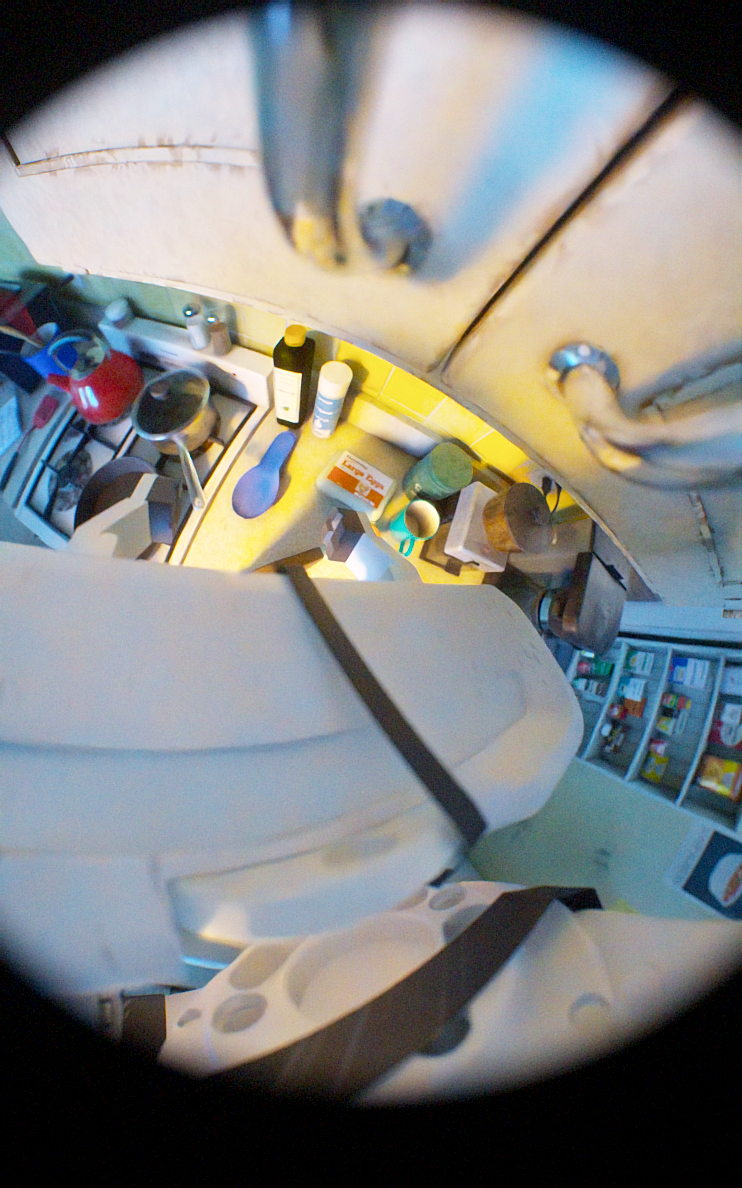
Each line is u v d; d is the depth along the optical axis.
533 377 0.057
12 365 0.213
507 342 0.051
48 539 0.360
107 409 0.379
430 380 0.097
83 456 0.411
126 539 0.058
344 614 0.062
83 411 0.345
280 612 0.054
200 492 0.404
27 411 0.319
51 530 0.365
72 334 0.214
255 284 0.053
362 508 0.534
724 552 0.057
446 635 0.074
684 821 0.387
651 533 0.081
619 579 0.408
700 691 0.672
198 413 0.405
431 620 0.075
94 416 0.370
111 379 0.345
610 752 0.978
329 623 0.053
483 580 0.654
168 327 0.388
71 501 0.397
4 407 0.273
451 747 0.051
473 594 0.096
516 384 0.062
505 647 0.083
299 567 0.065
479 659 0.073
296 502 0.555
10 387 0.244
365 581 0.075
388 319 0.058
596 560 0.381
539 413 0.068
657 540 0.082
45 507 0.366
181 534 0.485
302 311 0.062
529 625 0.096
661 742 0.658
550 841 0.908
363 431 0.614
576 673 1.381
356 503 0.527
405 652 0.063
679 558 0.081
